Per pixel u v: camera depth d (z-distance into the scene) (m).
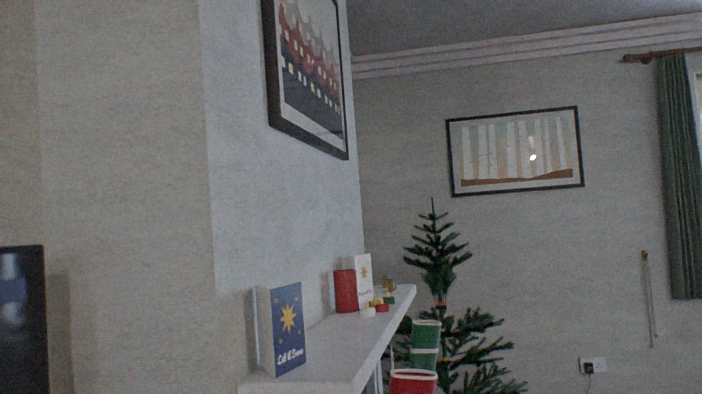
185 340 0.889
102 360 0.914
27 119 0.925
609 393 3.369
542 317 3.455
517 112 3.502
